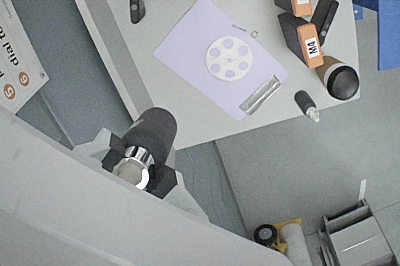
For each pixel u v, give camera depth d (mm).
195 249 95
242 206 2023
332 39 480
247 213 2071
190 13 462
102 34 398
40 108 259
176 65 518
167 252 84
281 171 1822
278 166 1796
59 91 303
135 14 412
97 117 381
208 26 475
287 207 2039
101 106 402
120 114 462
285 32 452
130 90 459
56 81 301
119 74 429
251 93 550
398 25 550
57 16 326
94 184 85
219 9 457
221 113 580
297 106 568
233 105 566
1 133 69
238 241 121
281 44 493
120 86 438
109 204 83
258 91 543
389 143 1687
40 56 277
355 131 1631
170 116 204
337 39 479
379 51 597
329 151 1725
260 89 540
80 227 67
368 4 729
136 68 519
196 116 585
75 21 375
